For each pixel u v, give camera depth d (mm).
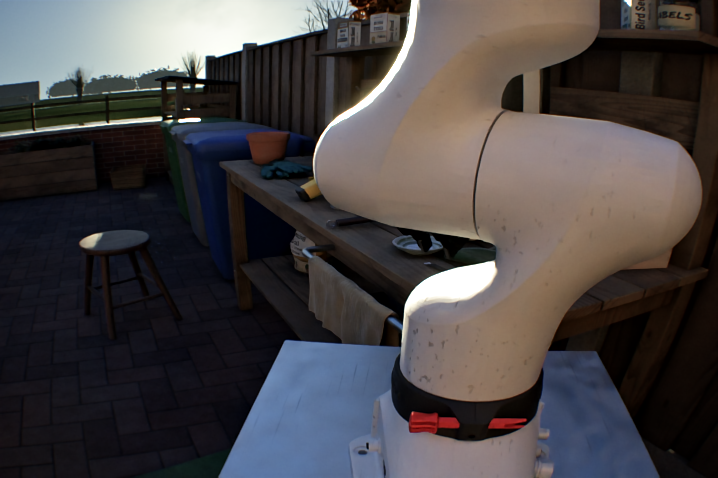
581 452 454
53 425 1339
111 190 4635
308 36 2521
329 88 2360
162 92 4670
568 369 617
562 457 449
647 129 962
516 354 344
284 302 1788
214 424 1446
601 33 800
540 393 389
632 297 805
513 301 315
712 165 812
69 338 1892
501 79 298
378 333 843
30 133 4432
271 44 3034
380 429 430
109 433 1342
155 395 1571
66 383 1577
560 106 1163
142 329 2024
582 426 498
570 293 316
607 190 264
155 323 2082
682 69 887
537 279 302
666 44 748
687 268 903
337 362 636
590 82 1117
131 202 4161
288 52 2823
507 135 292
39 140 4373
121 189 4671
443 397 368
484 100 308
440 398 367
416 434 374
